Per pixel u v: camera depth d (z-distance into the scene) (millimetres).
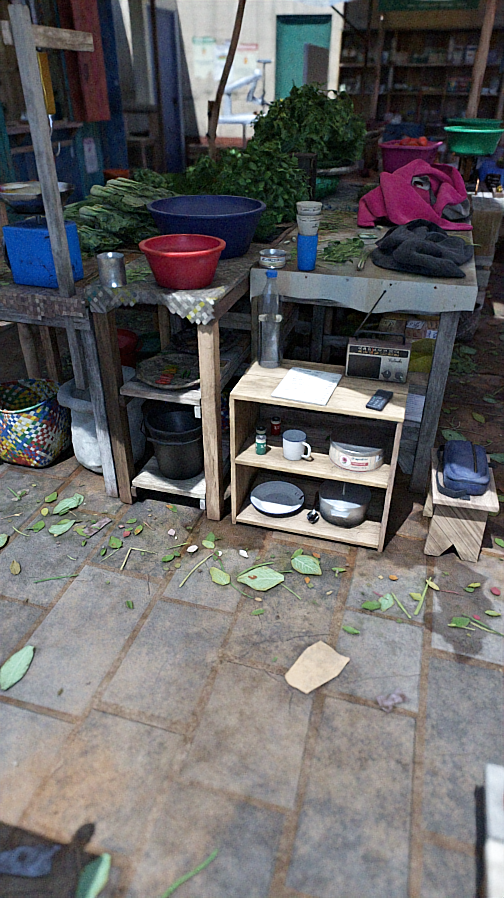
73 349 1792
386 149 3044
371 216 2380
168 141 8838
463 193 2391
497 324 3650
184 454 1961
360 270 1818
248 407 1903
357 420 1969
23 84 1427
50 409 2182
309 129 2653
